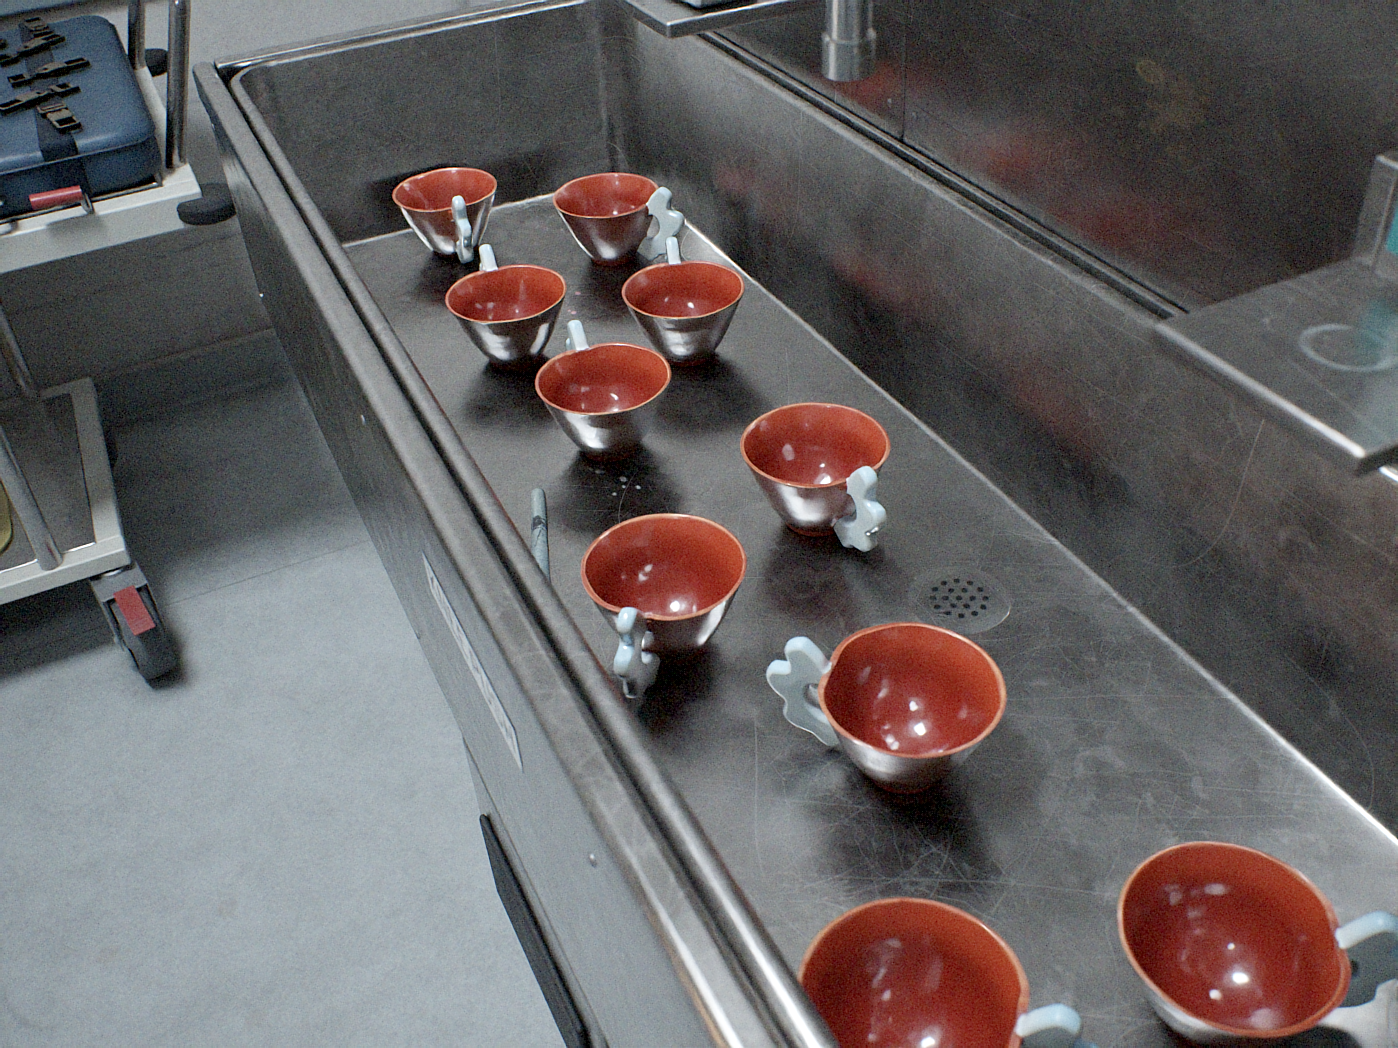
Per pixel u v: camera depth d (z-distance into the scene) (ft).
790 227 3.916
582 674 1.897
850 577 3.076
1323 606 2.399
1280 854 2.392
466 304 3.899
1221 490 2.557
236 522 7.139
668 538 2.941
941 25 3.040
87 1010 4.785
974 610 2.956
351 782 5.614
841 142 3.481
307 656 6.258
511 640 1.941
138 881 5.246
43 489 6.351
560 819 2.029
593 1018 2.525
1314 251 2.259
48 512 6.196
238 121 3.734
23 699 6.118
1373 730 2.378
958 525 3.209
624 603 2.909
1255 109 2.278
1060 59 2.702
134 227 5.013
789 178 3.821
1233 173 2.372
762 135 3.892
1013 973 1.995
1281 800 2.491
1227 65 2.303
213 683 6.142
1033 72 2.795
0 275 7.224
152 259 7.562
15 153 4.810
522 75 4.585
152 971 4.908
